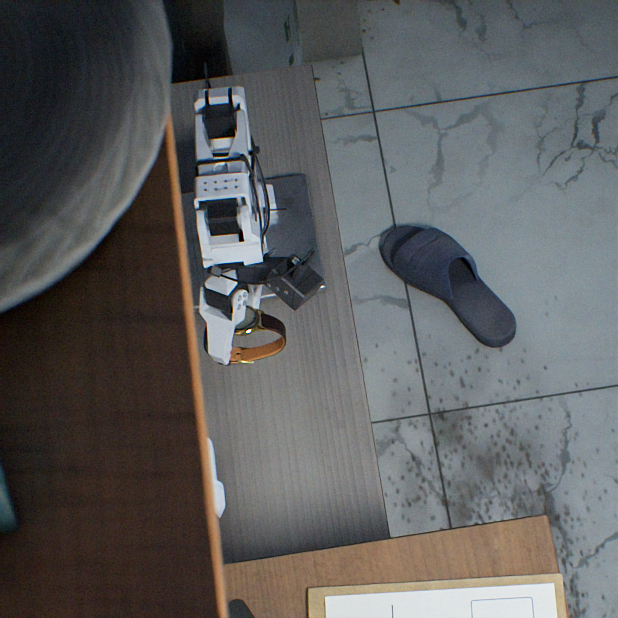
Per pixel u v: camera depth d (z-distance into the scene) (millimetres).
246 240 1668
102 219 669
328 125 2908
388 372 2678
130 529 652
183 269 709
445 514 2560
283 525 1805
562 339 2696
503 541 1591
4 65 690
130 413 676
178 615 635
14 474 665
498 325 2680
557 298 2732
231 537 1800
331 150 2883
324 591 1568
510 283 2748
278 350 1782
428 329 2712
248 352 1796
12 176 666
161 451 668
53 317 698
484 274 2758
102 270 708
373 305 2736
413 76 2953
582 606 2485
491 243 2786
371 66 2966
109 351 690
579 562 2517
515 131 2891
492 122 2901
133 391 681
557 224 2799
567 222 2801
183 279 706
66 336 694
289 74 2090
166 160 734
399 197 2834
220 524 1808
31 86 685
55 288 705
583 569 2512
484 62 2963
